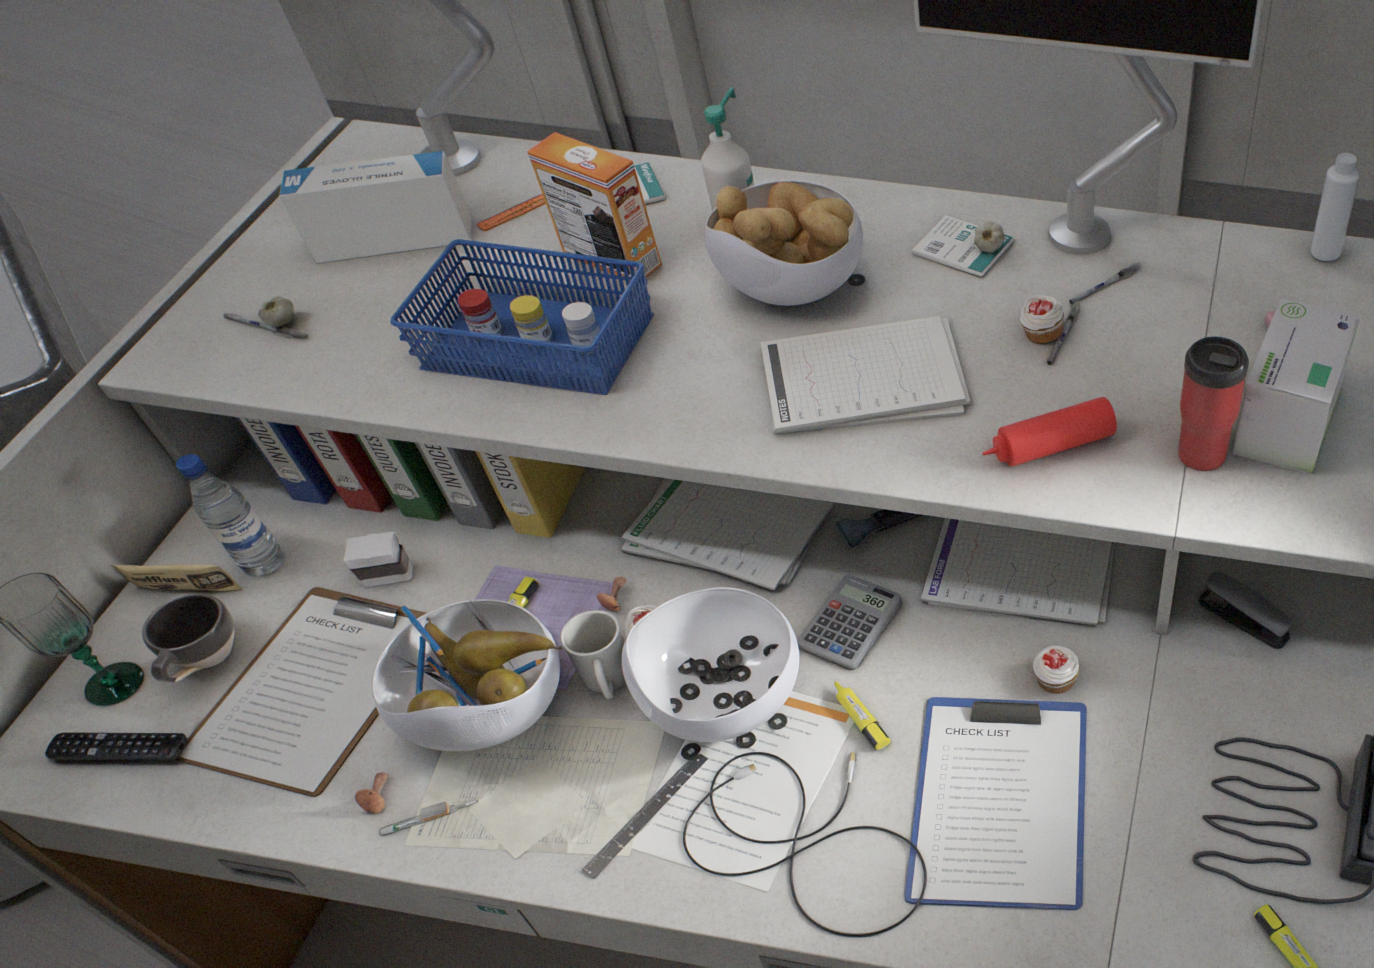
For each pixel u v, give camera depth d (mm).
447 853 1591
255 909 2209
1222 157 3387
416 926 2377
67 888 1848
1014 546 1910
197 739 1683
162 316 1863
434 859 1585
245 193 3823
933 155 3583
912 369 1770
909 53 3349
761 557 1880
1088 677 1776
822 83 3465
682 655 1757
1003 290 1912
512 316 1851
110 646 1781
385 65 3510
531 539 1918
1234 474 1678
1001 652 1801
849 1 3264
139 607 1825
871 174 3670
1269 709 1747
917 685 1763
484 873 1575
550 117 3551
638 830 1613
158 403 1761
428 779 1657
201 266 1920
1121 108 3368
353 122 2169
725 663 1757
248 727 1696
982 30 1707
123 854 1709
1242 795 1662
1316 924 1551
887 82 3428
